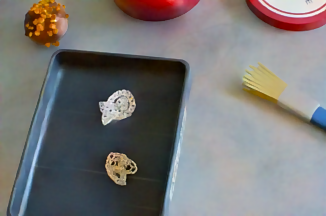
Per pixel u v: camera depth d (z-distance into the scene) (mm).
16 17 449
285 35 416
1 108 410
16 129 401
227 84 401
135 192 366
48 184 374
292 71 401
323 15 411
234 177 369
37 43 433
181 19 432
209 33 423
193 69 410
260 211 356
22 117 405
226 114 391
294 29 415
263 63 407
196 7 436
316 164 367
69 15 444
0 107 411
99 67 412
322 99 389
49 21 415
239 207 359
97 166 377
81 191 370
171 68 399
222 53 414
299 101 381
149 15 426
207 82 404
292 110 381
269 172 368
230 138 382
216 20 428
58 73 411
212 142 382
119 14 439
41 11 416
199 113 393
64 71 414
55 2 425
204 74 407
